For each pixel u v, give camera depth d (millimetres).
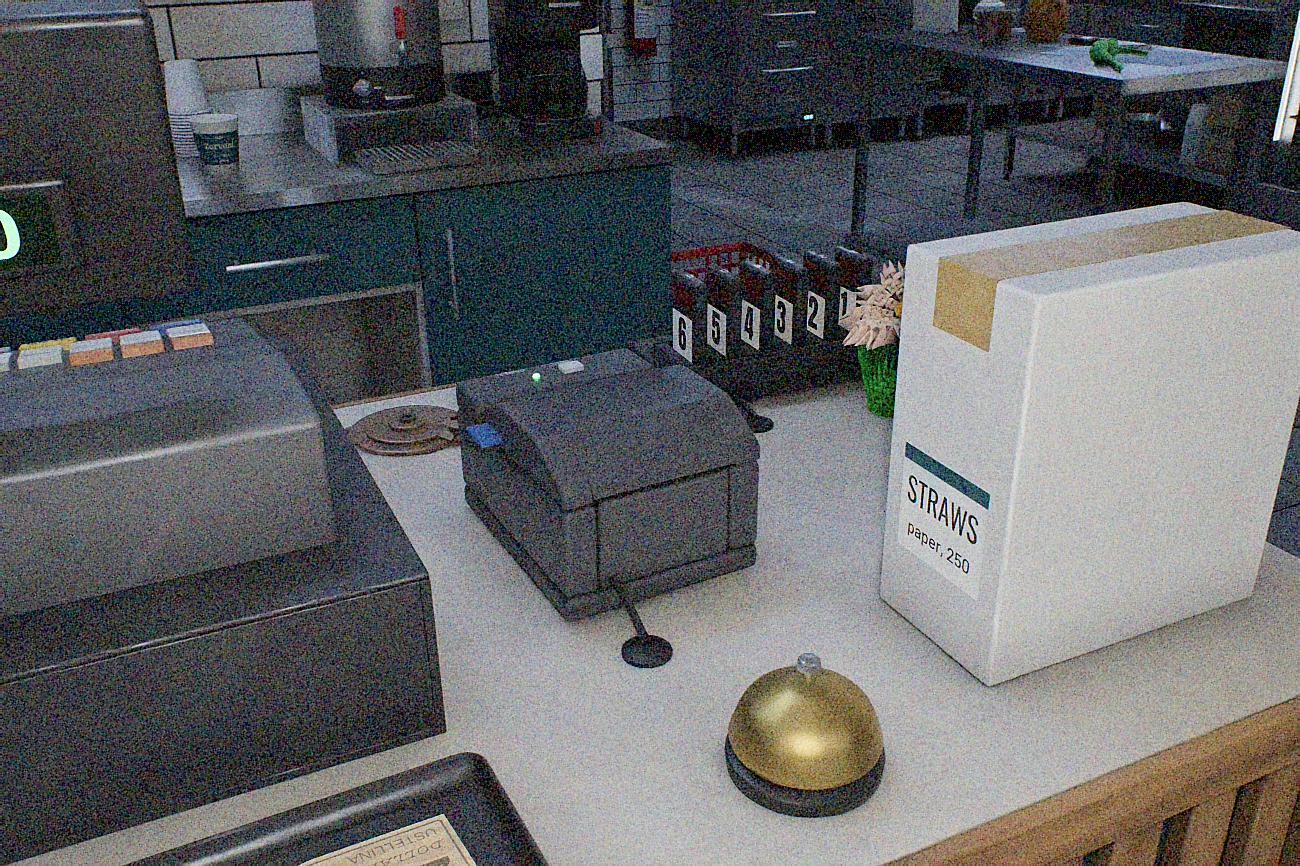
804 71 6294
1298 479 2903
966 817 593
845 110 6502
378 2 2086
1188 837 711
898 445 721
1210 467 698
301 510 628
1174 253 651
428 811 596
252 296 2015
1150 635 734
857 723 596
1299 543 2624
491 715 671
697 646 729
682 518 757
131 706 569
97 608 587
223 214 1958
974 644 689
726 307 1043
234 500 610
